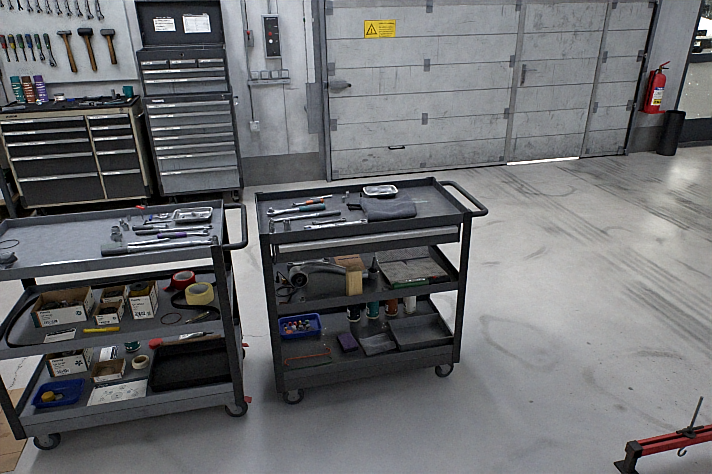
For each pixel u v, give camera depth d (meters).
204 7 4.239
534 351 2.648
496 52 4.945
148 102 4.018
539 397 2.347
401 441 2.127
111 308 2.075
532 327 2.838
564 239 3.843
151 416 2.094
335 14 4.467
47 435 2.064
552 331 2.803
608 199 4.570
